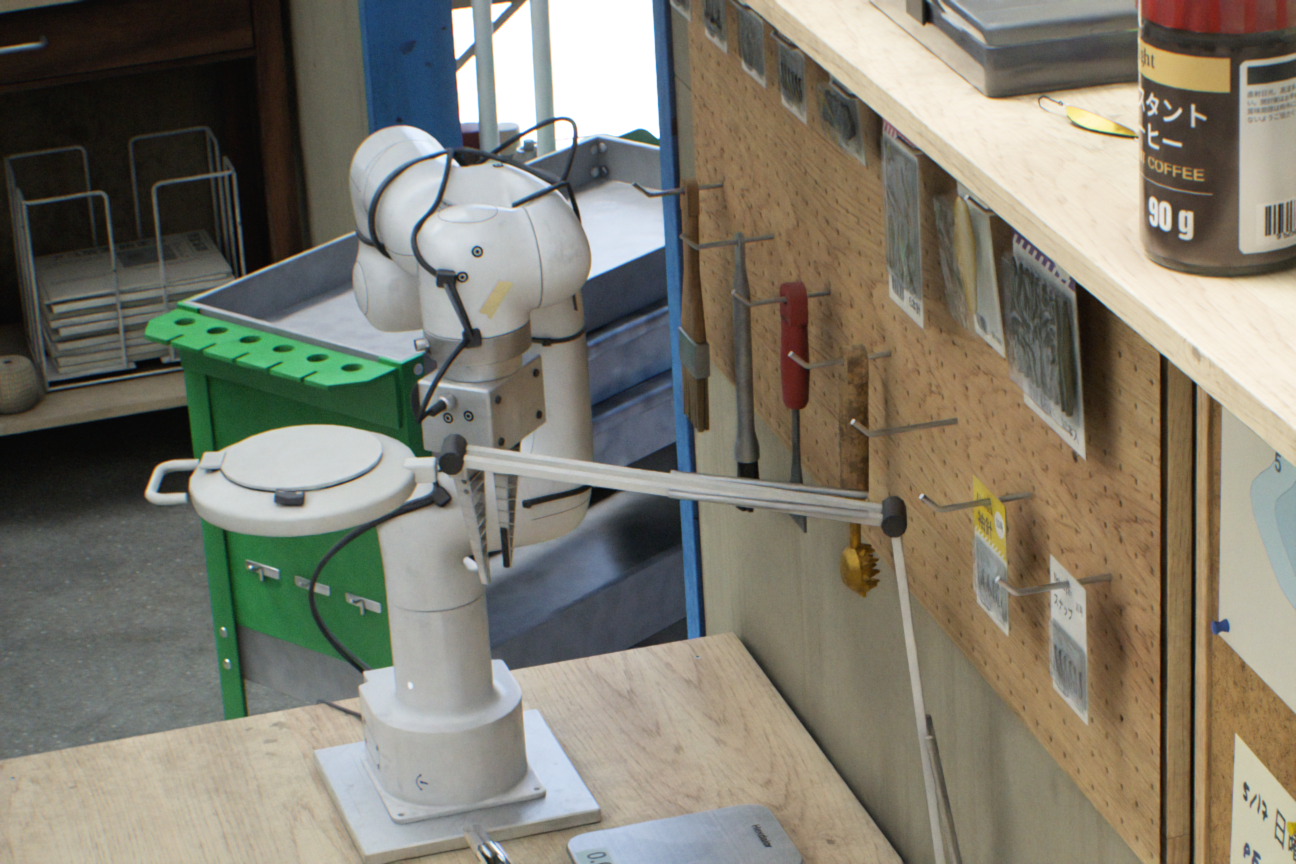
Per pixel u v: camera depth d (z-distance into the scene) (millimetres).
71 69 5123
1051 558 2359
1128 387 2256
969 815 2800
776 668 3262
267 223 5753
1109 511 2327
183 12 5142
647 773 3115
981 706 2725
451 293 2610
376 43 4622
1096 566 2367
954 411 2585
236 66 5597
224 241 5767
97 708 4919
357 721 3219
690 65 3090
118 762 3163
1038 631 2498
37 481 5630
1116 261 1651
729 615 3388
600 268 4276
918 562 2728
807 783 3090
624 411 4159
